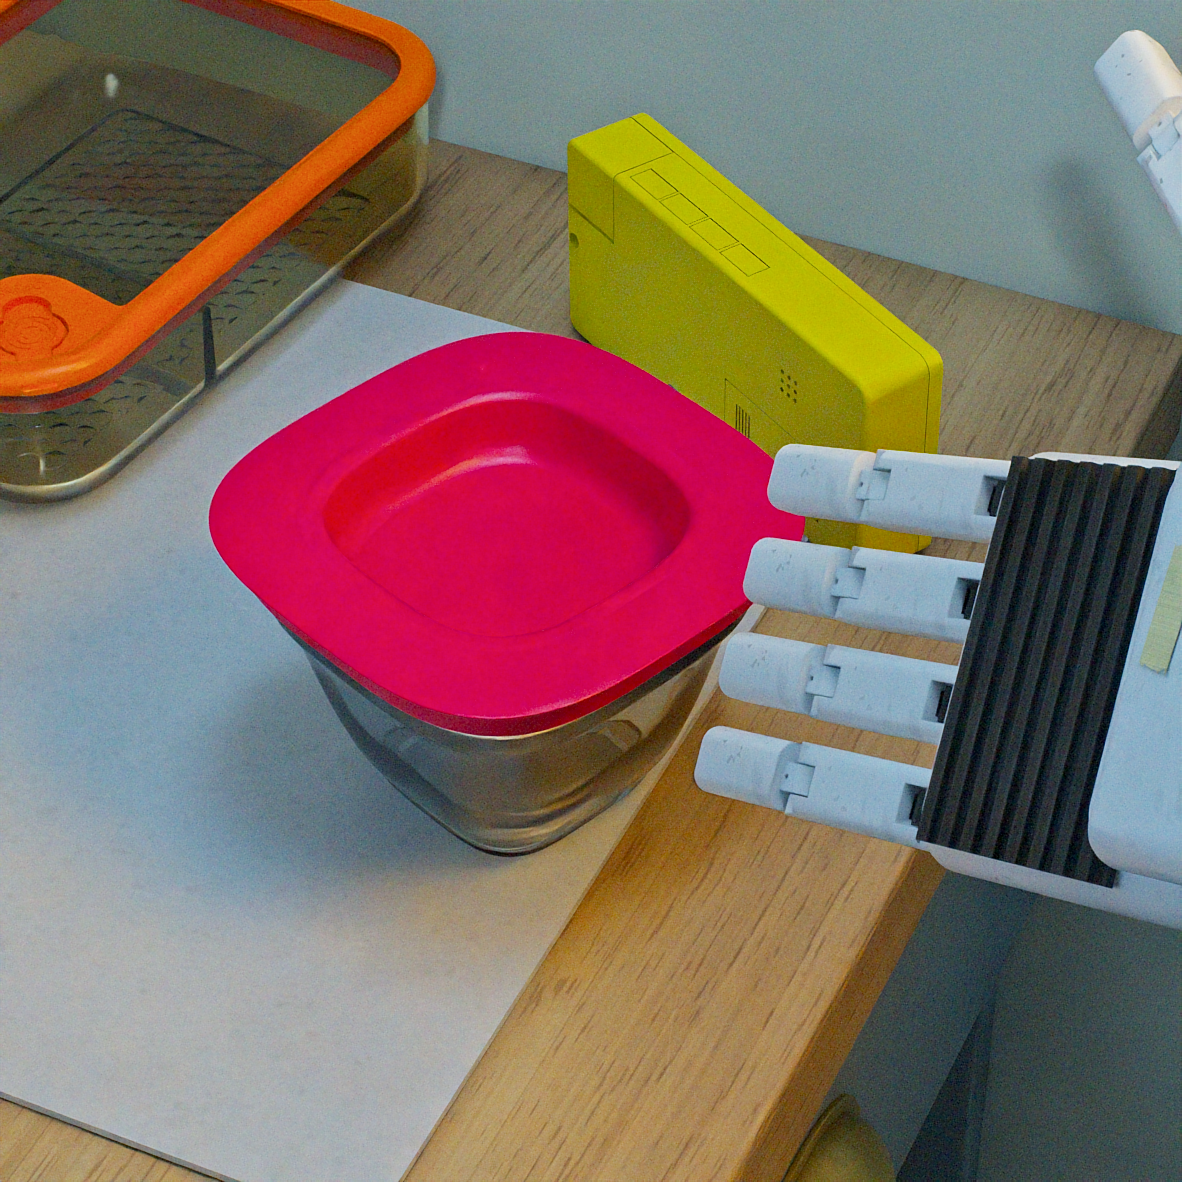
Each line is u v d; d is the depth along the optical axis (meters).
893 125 1.111
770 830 0.943
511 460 0.937
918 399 0.983
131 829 0.936
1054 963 1.323
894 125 1.111
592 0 1.129
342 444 0.915
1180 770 0.510
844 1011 0.916
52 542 1.024
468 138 1.187
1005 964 1.335
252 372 1.085
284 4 1.139
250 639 0.993
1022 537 0.628
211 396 1.076
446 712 0.841
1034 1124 1.386
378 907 0.916
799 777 0.689
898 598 0.674
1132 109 0.672
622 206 1.046
